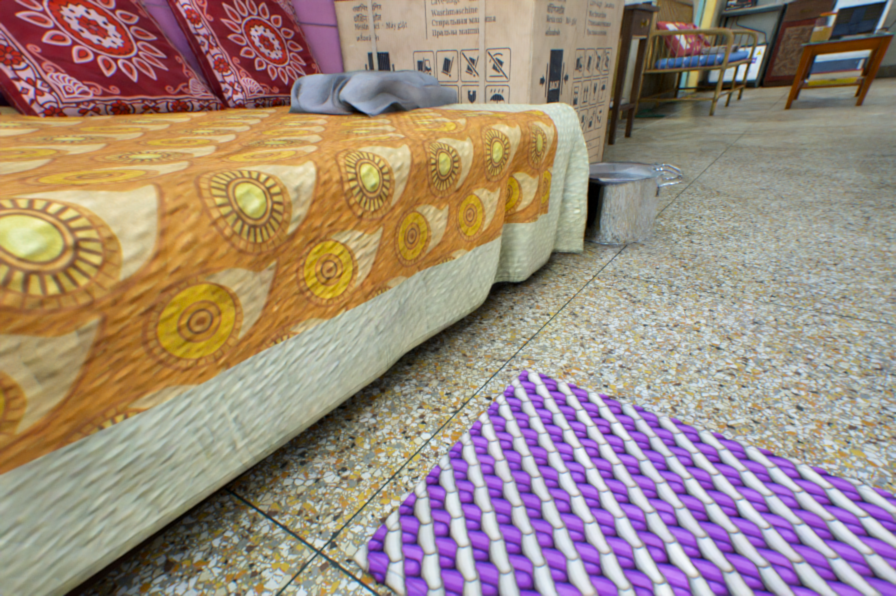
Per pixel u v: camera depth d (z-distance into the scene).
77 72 0.897
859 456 0.631
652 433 0.649
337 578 0.487
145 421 0.434
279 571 0.496
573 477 0.584
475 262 0.869
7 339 0.348
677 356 0.831
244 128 0.819
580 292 1.071
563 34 1.342
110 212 0.393
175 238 0.420
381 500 0.566
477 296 0.905
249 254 0.483
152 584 0.495
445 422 0.685
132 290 0.397
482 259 0.886
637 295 1.051
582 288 1.090
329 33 1.499
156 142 0.656
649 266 1.199
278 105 1.238
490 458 0.612
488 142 0.820
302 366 0.573
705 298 1.031
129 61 0.972
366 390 0.758
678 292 1.060
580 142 1.158
